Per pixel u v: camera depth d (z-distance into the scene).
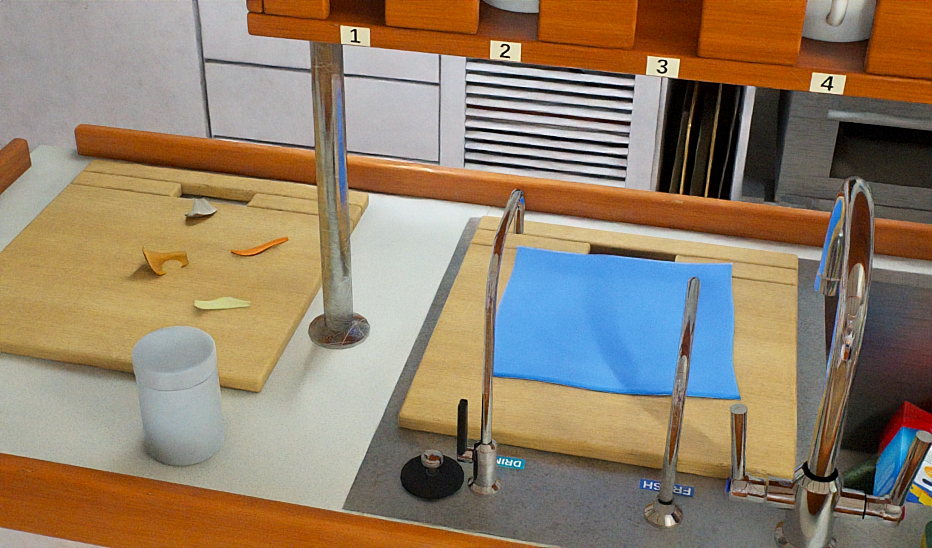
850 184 1.076
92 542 1.173
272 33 0.952
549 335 1.358
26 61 2.957
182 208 1.583
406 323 1.410
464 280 1.449
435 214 1.611
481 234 1.534
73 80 2.955
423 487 1.178
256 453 1.226
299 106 2.853
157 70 2.888
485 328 1.088
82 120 3.008
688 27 0.932
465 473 1.203
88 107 2.985
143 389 1.172
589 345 1.343
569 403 1.264
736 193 2.739
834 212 1.160
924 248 1.522
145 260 1.481
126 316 1.386
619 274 1.458
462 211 1.618
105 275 1.454
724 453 1.203
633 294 1.425
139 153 1.713
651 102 2.654
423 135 2.819
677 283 1.444
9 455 1.162
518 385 1.288
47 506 1.161
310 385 1.315
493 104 2.743
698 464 1.194
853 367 1.018
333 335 1.373
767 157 3.326
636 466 1.213
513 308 1.397
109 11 2.836
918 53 0.849
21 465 1.150
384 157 2.879
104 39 2.877
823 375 1.335
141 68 2.895
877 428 1.586
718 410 1.257
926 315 1.496
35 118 3.036
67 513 1.159
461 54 0.926
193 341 1.193
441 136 2.810
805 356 1.363
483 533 1.137
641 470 1.208
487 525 1.145
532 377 1.294
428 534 1.081
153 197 1.605
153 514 1.133
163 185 1.631
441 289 1.466
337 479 1.196
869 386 1.560
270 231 1.538
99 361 1.330
